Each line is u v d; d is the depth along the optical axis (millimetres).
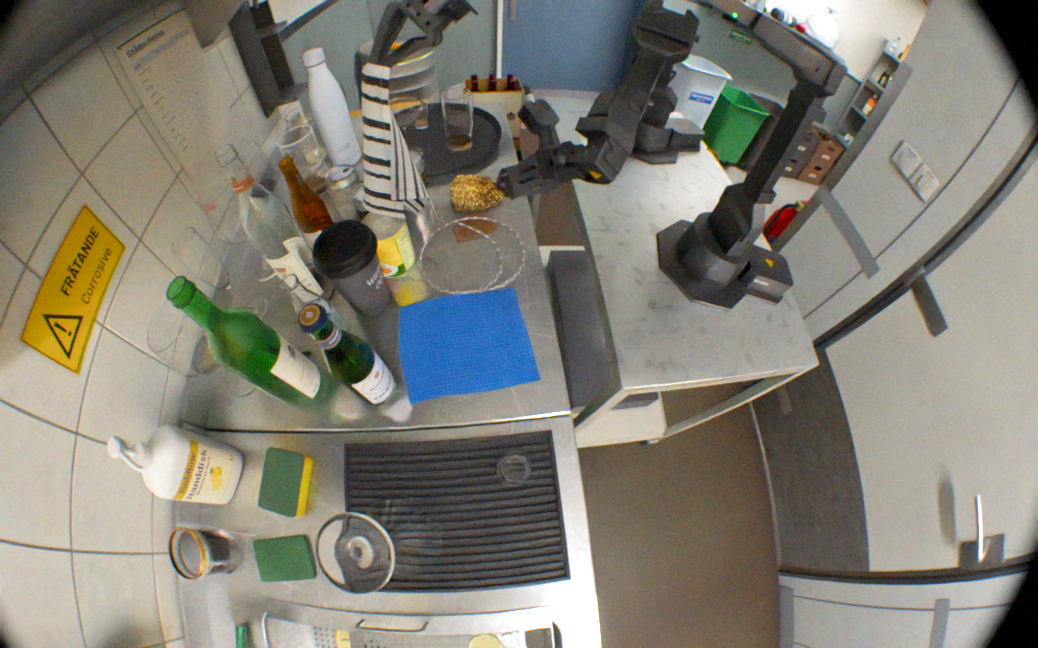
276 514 404
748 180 409
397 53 229
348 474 436
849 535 675
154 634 191
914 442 490
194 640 248
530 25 1723
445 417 484
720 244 506
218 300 524
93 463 213
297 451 451
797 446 1043
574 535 409
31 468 113
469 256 613
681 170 724
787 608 860
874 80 1315
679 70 1616
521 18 1673
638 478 1258
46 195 144
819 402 942
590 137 410
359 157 749
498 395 500
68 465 171
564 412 489
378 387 434
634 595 1035
